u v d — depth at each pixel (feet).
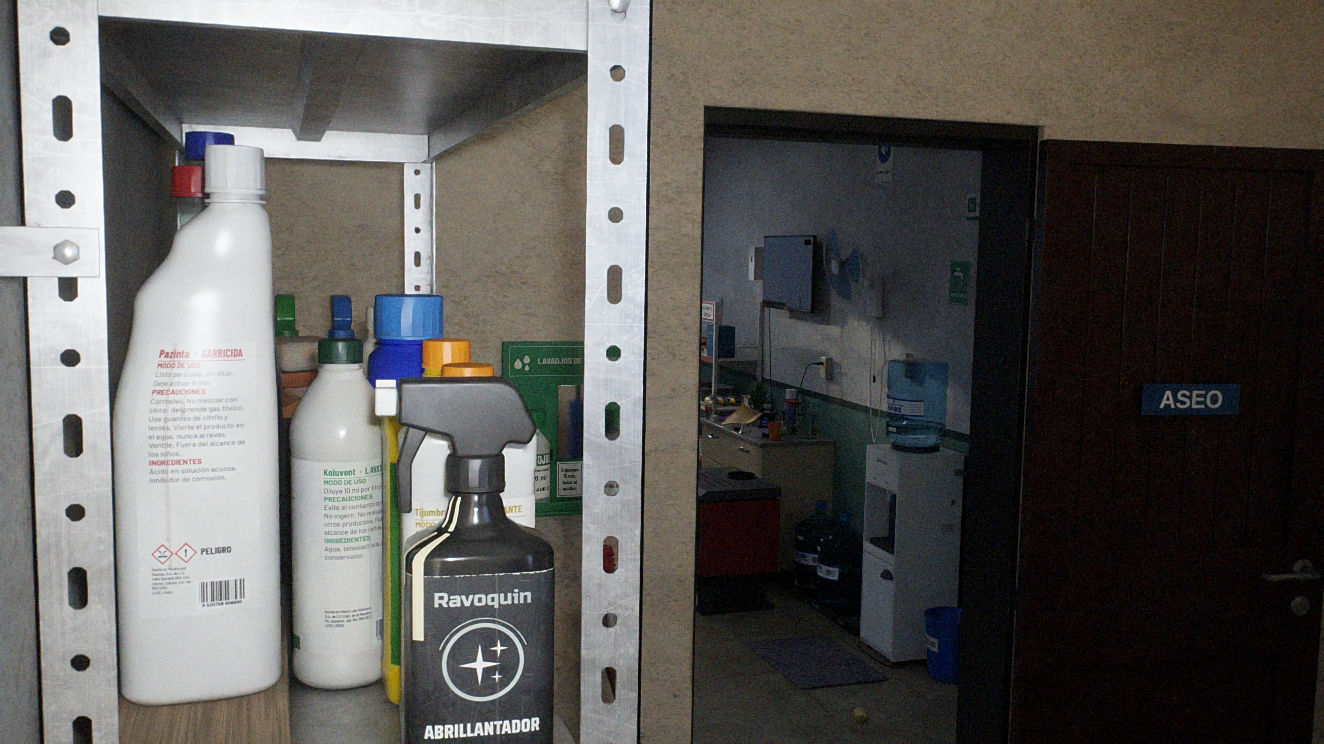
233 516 2.535
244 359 2.521
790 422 23.297
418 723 2.317
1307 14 9.252
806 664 17.716
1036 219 8.606
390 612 2.921
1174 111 8.966
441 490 2.597
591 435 2.215
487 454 2.348
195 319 2.476
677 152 7.803
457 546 2.306
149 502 2.474
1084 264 8.655
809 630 19.365
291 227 7.114
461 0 2.073
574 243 7.651
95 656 1.989
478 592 2.308
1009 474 8.994
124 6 1.912
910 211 19.315
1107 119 8.790
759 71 7.920
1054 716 8.993
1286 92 9.266
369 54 3.021
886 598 17.784
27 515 2.217
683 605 8.146
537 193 7.545
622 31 2.155
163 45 2.944
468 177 7.401
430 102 4.019
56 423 1.935
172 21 1.946
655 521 8.019
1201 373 8.910
